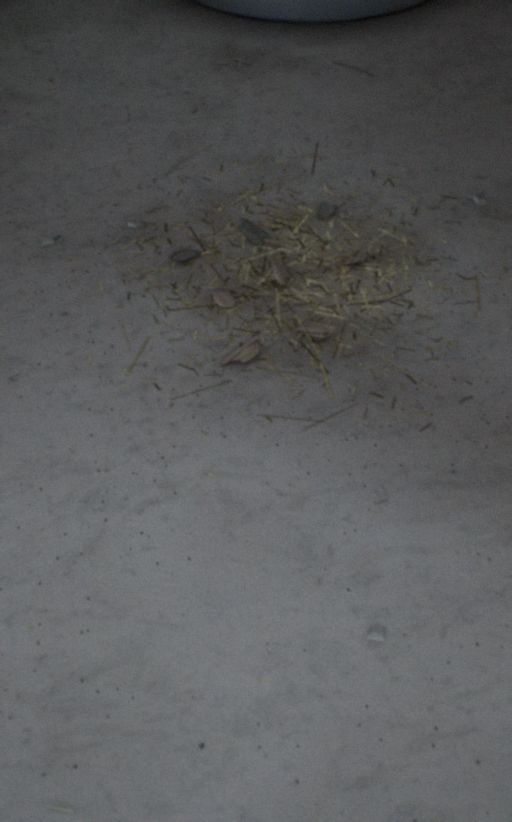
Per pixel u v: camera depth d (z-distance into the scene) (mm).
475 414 1013
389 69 1406
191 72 1404
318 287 1130
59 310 1110
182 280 1138
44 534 927
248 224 1188
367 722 812
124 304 1116
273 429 1003
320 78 1393
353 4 1451
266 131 1316
